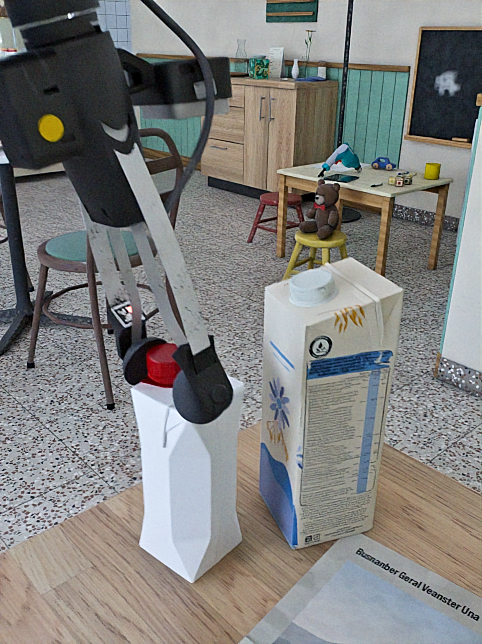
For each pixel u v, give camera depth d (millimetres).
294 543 483
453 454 1839
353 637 415
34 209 4350
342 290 438
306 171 3258
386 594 448
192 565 451
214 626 422
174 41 5528
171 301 2216
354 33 4171
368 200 2936
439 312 2807
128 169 327
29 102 301
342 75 3960
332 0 4228
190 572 452
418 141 3952
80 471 1738
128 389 2148
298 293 429
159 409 410
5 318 2607
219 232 3909
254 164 4569
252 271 3261
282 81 4168
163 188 5025
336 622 426
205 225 4050
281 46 4657
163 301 381
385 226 2893
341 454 460
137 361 457
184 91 350
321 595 447
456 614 434
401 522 516
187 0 5267
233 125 4622
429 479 568
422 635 418
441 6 3692
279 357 457
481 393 2129
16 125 305
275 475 497
